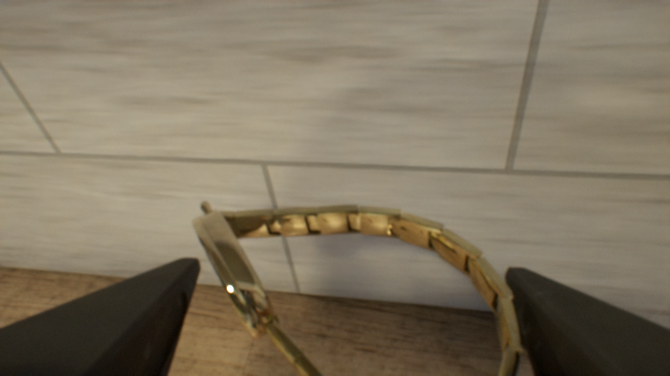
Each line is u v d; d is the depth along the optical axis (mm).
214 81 176
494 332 243
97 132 206
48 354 62
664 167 168
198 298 277
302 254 243
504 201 193
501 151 176
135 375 70
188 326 264
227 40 163
